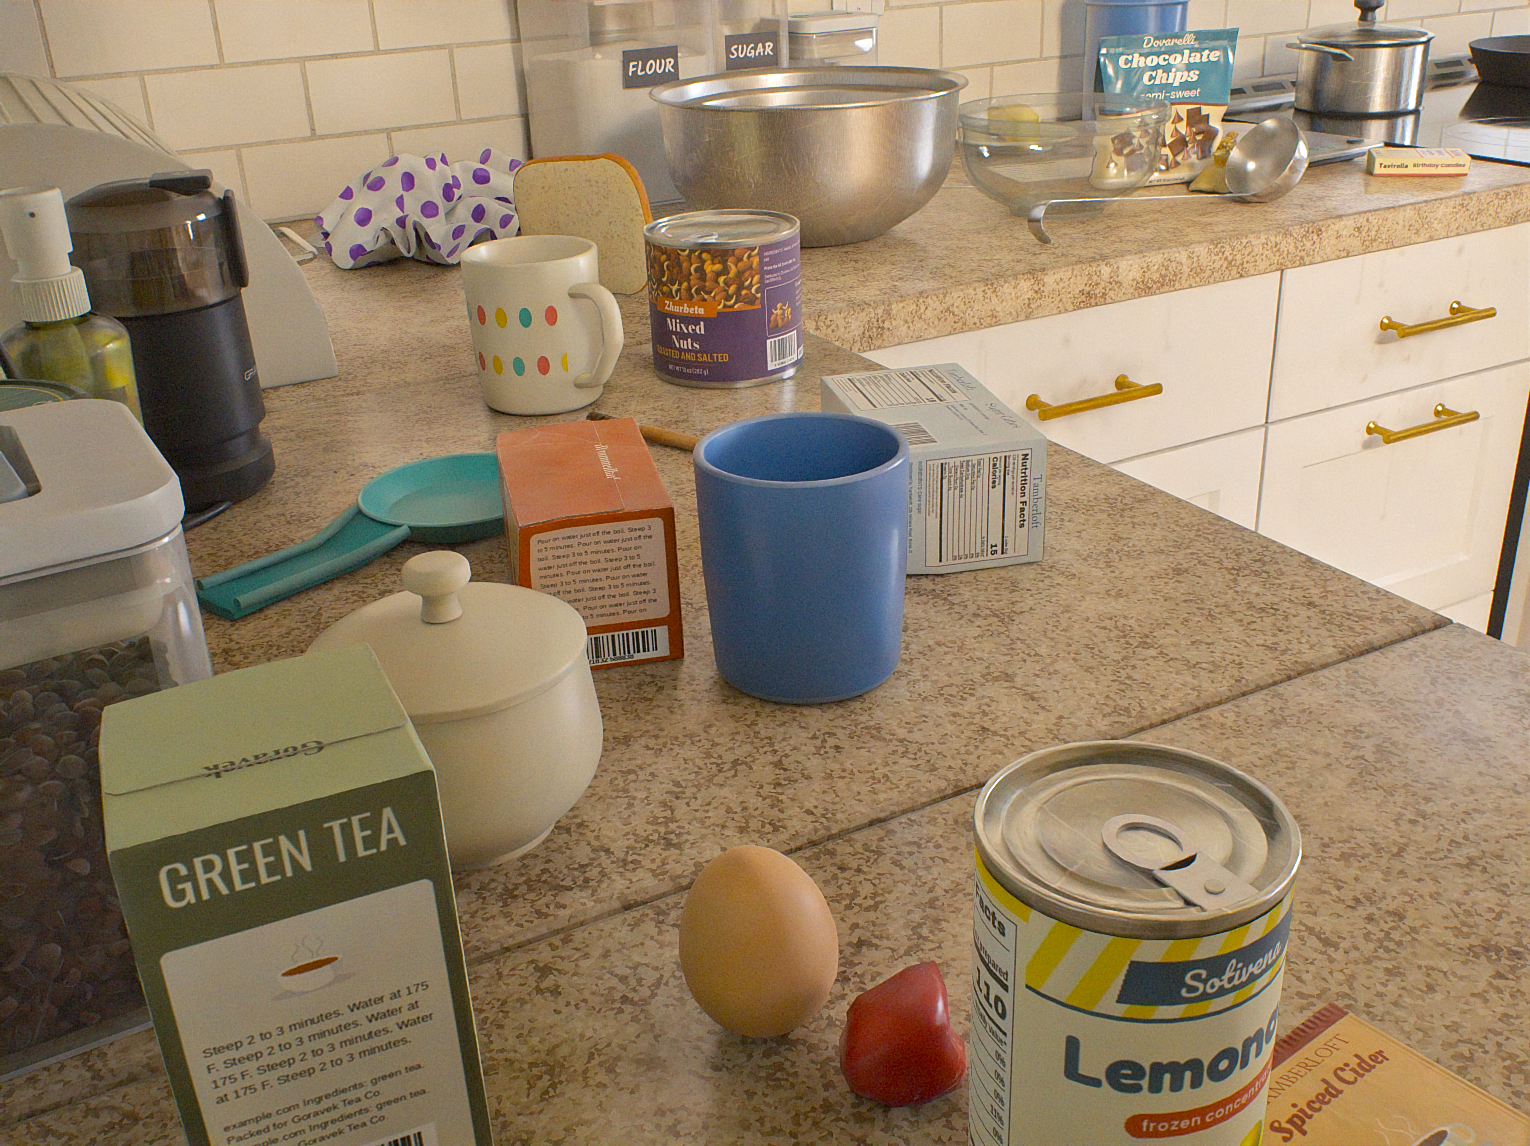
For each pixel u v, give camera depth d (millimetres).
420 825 315
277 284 990
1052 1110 319
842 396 747
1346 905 467
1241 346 1373
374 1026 329
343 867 311
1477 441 1597
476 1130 350
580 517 599
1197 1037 304
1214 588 675
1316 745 552
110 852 289
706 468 566
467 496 799
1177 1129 313
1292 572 687
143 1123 404
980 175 1623
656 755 564
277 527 787
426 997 332
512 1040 427
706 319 952
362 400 981
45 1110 413
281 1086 324
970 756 555
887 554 574
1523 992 428
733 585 576
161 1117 405
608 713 595
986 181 1590
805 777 546
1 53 1373
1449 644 618
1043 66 1906
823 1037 423
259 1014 315
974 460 678
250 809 300
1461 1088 392
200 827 295
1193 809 330
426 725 461
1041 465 687
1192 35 1480
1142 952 294
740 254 936
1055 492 787
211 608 693
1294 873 303
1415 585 1622
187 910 300
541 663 478
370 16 1512
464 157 1604
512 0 1570
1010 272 1224
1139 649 625
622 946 463
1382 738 554
